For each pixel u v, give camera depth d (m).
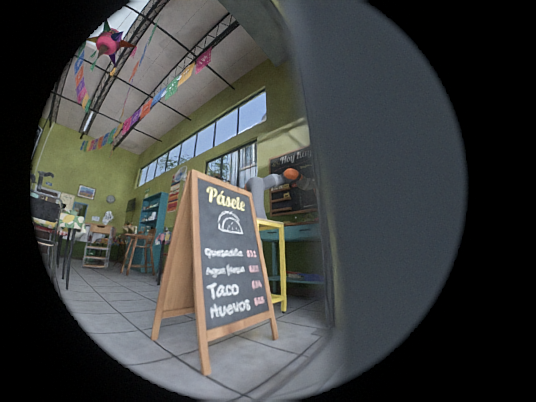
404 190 0.053
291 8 0.131
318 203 0.088
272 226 1.628
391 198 0.057
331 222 0.077
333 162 0.080
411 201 0.051
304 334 1.024
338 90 0.082
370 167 0.065
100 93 4.229
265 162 3.044
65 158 5.577
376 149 0.063
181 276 1.012
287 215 2.527
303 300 1.901
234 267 0.971
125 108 5.130
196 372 0.623
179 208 1.003
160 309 0.908
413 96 0.053
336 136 0.080
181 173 4.320
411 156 0.053
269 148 3.073
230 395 0.488
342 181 0.074
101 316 1.072
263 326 1.174
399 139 0.057
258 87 3.719
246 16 1.752
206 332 0.696
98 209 6.144
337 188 0.076
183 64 3.919
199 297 0.744
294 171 1.939
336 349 0.064
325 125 0.087
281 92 3.255
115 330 0.903
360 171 0.068
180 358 0.722
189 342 0.895
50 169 5.147
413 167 0.052
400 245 0.052
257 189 1.727
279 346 0.880
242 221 1.185
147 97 4.747
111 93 4.564
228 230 1.055
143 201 5.460
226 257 0.959
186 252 1.038
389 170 0.058
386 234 0.056
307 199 2.380
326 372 0.610
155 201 5.305
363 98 0.070
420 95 0.051
